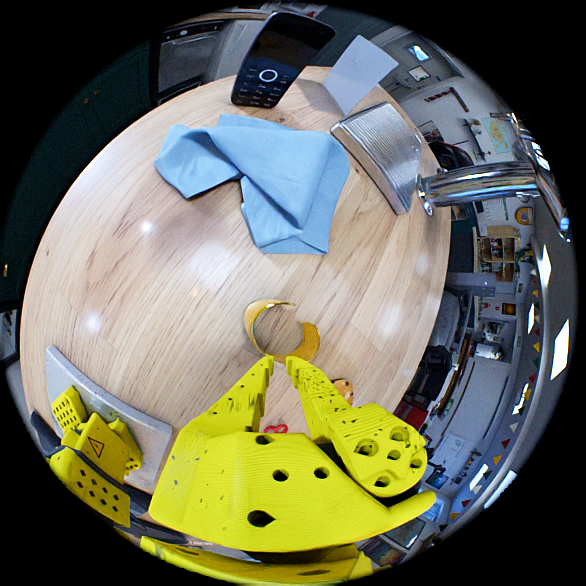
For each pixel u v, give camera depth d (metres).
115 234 0.091
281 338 0.159
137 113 0.449
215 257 0.130
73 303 0.074
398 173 0.201
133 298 0.103
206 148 0.108
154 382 0.111
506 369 1.773
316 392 0.067
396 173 0.196
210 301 0.131
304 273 0.165
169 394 0.117
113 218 0.088
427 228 0.294
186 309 0.123
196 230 0.121
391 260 0.226
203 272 0.127
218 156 0.112
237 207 0.134
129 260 0.100
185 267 0.121
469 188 0.171
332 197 0.153
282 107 0.139
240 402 0.059
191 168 0.104
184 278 0.121
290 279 0.159
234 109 0.117
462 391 2.730
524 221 0.924
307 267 0.166
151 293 0.110
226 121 0.110
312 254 0.167
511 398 1.157
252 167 0.111
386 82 1.562
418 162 0.247
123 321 0.100
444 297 1.086
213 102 0.105
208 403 0.132
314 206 0.154
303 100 0.149
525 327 1.539
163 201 0.107
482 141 0.779
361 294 0.200
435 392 1.095
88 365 0.080
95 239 0.082
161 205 0.107
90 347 0.083
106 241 0.088
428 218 0.299
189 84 0.558
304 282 0.165
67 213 0.059
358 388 0.216
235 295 0.139
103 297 0.090
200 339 0.129
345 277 0.187
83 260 0.078
